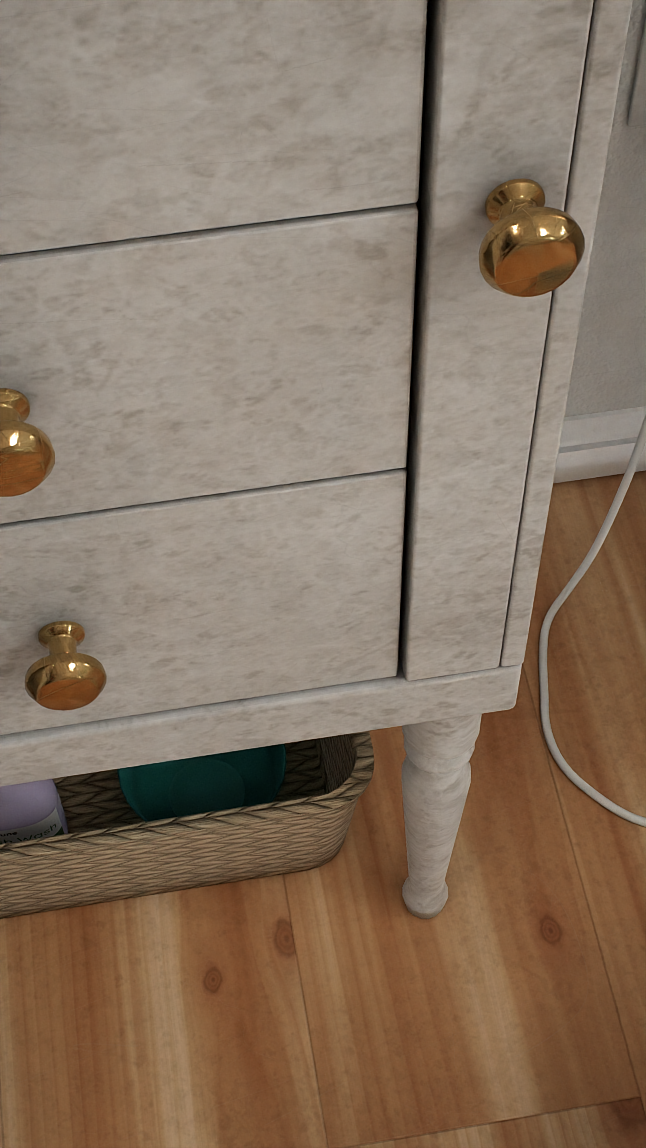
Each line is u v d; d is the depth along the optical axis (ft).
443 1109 3.307
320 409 2.044
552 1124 3.287
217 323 1.891
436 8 1.599
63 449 2.027
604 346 3.825
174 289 1.836
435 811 3.071
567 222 1.712
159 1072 3.359
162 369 1.939
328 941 3.511
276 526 2.227
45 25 1.534
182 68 1.597
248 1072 3.356
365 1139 3.277
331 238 1.812
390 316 1.928
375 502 2.219
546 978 3.457
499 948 3.496
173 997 3.447
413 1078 3.344
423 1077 3.344
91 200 1.713
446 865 3.346
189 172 1.704
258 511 2.193
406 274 1.876
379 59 1.627
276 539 2.251
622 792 3.698
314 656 2.512
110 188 1.704
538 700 3.835
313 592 2.370
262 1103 3.320
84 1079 3.353
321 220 1.793
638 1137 3.270
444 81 1.645
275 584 2.338
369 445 2.117
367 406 2.054
